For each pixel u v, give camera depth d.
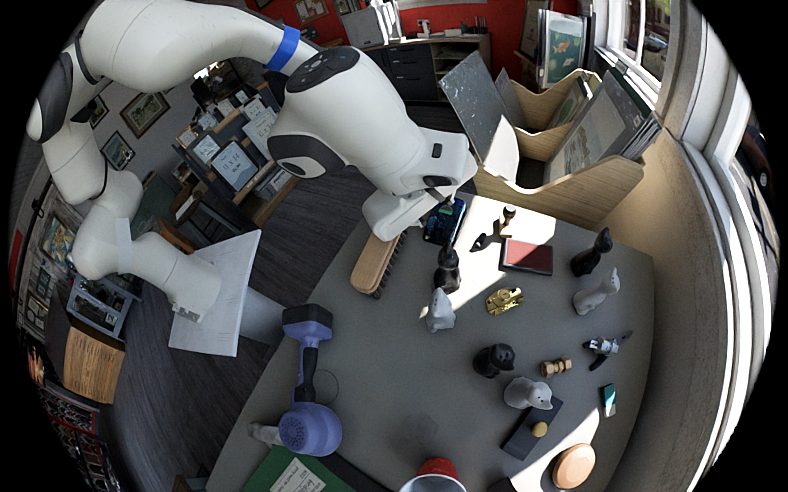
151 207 1.993
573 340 0.289
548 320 0.320
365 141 0.194
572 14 0.943
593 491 0.121
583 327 0.293
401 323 0.383
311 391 0.297
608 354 0.235
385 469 0.251
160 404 1.047
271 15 2.150
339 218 1.641
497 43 1.681
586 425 0.205
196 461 0.765
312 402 0.288
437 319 0.326
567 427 0.217
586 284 0.329
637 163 0.286
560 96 0.761
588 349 0.271
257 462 0.270
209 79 4.067
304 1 1.864
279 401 0.342
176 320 0.466
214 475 0.242
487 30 1.579
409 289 0.414
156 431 0.882
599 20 0.555
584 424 0.207
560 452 0.197
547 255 0.368
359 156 0.215
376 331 0.385
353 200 1.710
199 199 1.188
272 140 0.217
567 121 0.659
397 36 1.914
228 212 2.161
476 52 0.585
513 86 0.863
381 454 0.267
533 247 0.384
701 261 0.151
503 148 0.695
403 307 0.398
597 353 0.246
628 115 0.281
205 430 0.922
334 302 0.434
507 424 0.253
